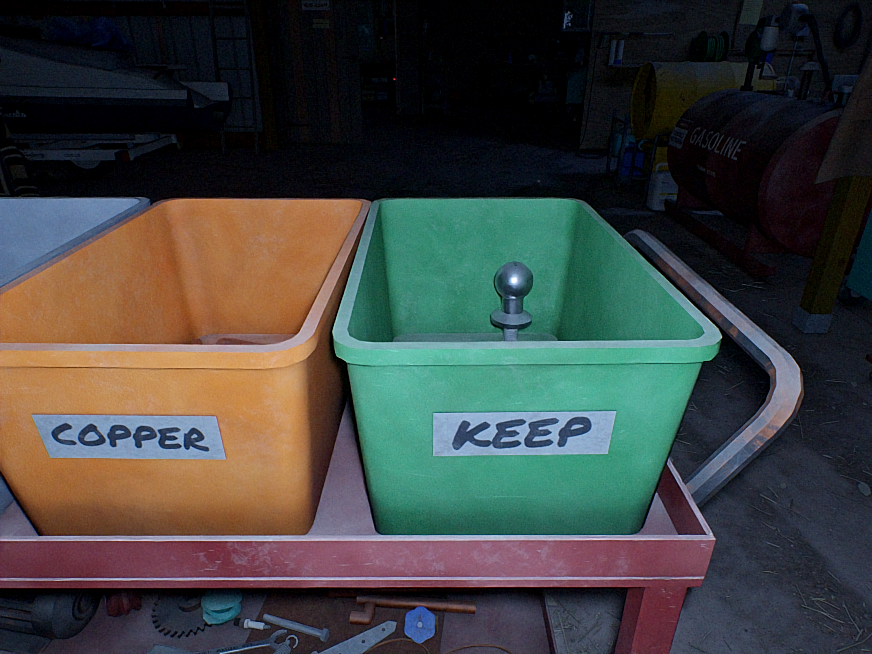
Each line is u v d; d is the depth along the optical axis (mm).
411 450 428
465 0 12651
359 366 393
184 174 5654
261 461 427
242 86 6806
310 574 443
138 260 658
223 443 419
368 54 13108
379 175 5637
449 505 457
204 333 802
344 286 576
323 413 502
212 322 801
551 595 1345
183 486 441
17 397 401
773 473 1730
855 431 1920
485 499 455
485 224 754
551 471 441
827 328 2566
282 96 7147
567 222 749
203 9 6424
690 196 4135
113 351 373
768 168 2924
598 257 640
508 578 447
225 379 391
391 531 471
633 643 492
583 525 472
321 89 7116
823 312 2538
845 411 2025
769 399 478
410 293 788
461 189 5103
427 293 788
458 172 5779
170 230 735
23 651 1000
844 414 2008
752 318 2711
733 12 6205
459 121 9596
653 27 6264
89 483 441
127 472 434
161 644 997
